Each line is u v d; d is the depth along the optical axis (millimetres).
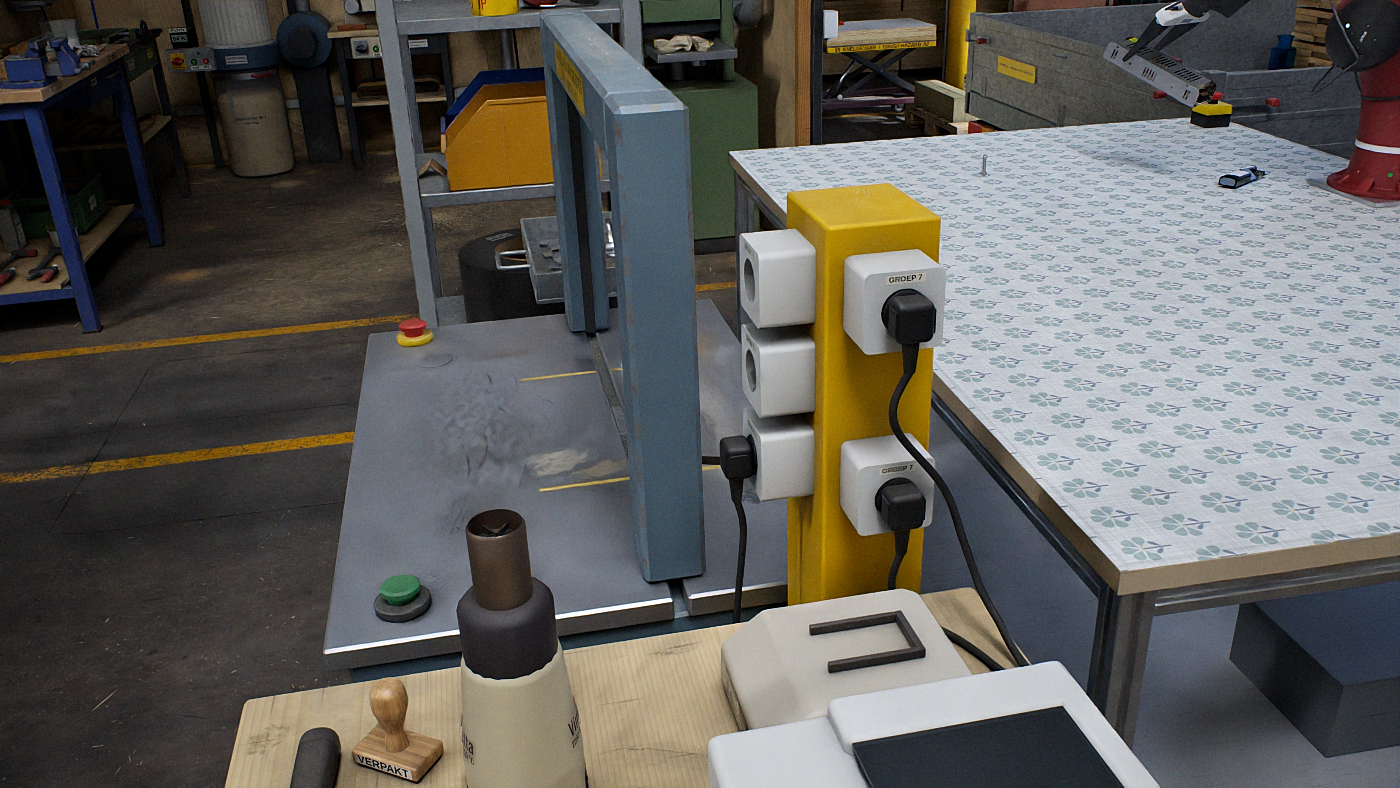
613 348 1890
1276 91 3185
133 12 6459
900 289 905
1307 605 1898
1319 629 1839
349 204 5904
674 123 1058
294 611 2620
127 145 5117
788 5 4451
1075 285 1858
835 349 967
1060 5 7585
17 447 3441
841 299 950
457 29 2480
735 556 1307
